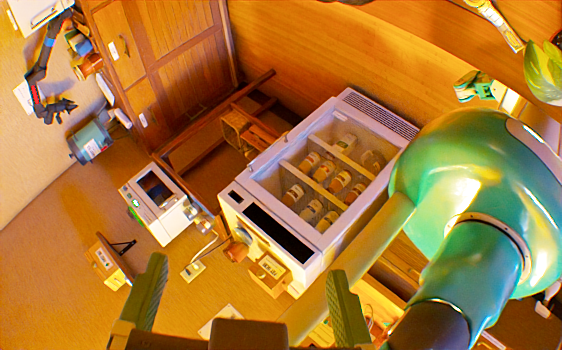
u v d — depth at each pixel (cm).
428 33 50.2
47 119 181.4
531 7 34.4
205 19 200.7
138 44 176.1
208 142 231.7
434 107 150.8
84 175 224.8
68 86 199.3
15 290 176.8
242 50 236.1
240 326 14.4
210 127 239.0
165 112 217.2
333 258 147.0
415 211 62.2
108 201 211.3
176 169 221.3
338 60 178.0
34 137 196.7
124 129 239.6
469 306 44.3
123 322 16.9
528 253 44.9
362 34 155.2
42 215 208.3
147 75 191.9
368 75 169.5
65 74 193.2
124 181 219.2
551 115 41.1
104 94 220.9
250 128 202.9
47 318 167.1
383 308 123.8
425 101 152.8
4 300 172.4
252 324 14.6
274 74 225.7
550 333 139.1
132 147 235.0
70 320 167.0
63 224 203.5
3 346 154.1
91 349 157.7
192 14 191.9
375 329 139.6
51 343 158.3
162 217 173.5
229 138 223.2
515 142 42.9
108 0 148.3
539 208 40.4
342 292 22.2
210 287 177.1
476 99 130.5
